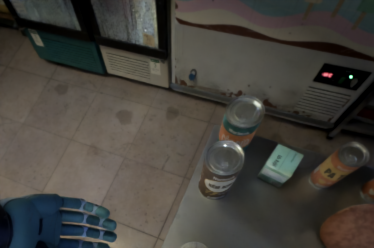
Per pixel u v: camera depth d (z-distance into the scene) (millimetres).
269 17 895
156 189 1338
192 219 483
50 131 1525
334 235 405
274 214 466
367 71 928
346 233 390
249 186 485
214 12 954
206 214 482
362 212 378
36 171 1465
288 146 496
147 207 1318
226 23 973
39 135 1528
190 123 1413
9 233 199
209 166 392
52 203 268
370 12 773
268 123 1350
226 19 959
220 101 1351
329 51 917
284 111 1240
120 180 1379
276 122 1346
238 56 1077
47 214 265
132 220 1311
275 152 441
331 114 1149
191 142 1381
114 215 1331
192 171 1337
